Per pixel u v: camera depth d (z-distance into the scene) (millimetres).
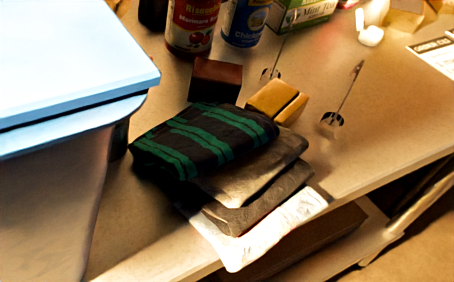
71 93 219
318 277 1182
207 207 493
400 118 700
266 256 1120
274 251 1133
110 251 480
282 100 633
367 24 880
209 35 701
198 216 500
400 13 852
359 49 818
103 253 478
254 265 1098
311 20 836
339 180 596
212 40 780
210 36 706
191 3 646
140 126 613
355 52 810
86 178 291
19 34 243
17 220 287
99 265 468
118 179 546
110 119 229
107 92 228
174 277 470
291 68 754
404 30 871
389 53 820
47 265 367
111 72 233
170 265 478
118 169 557
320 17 845
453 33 885
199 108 635
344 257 1235
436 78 783
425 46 845
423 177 1456
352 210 1259
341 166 614
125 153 576
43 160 251
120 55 244
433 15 928
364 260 1442
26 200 274
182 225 514
